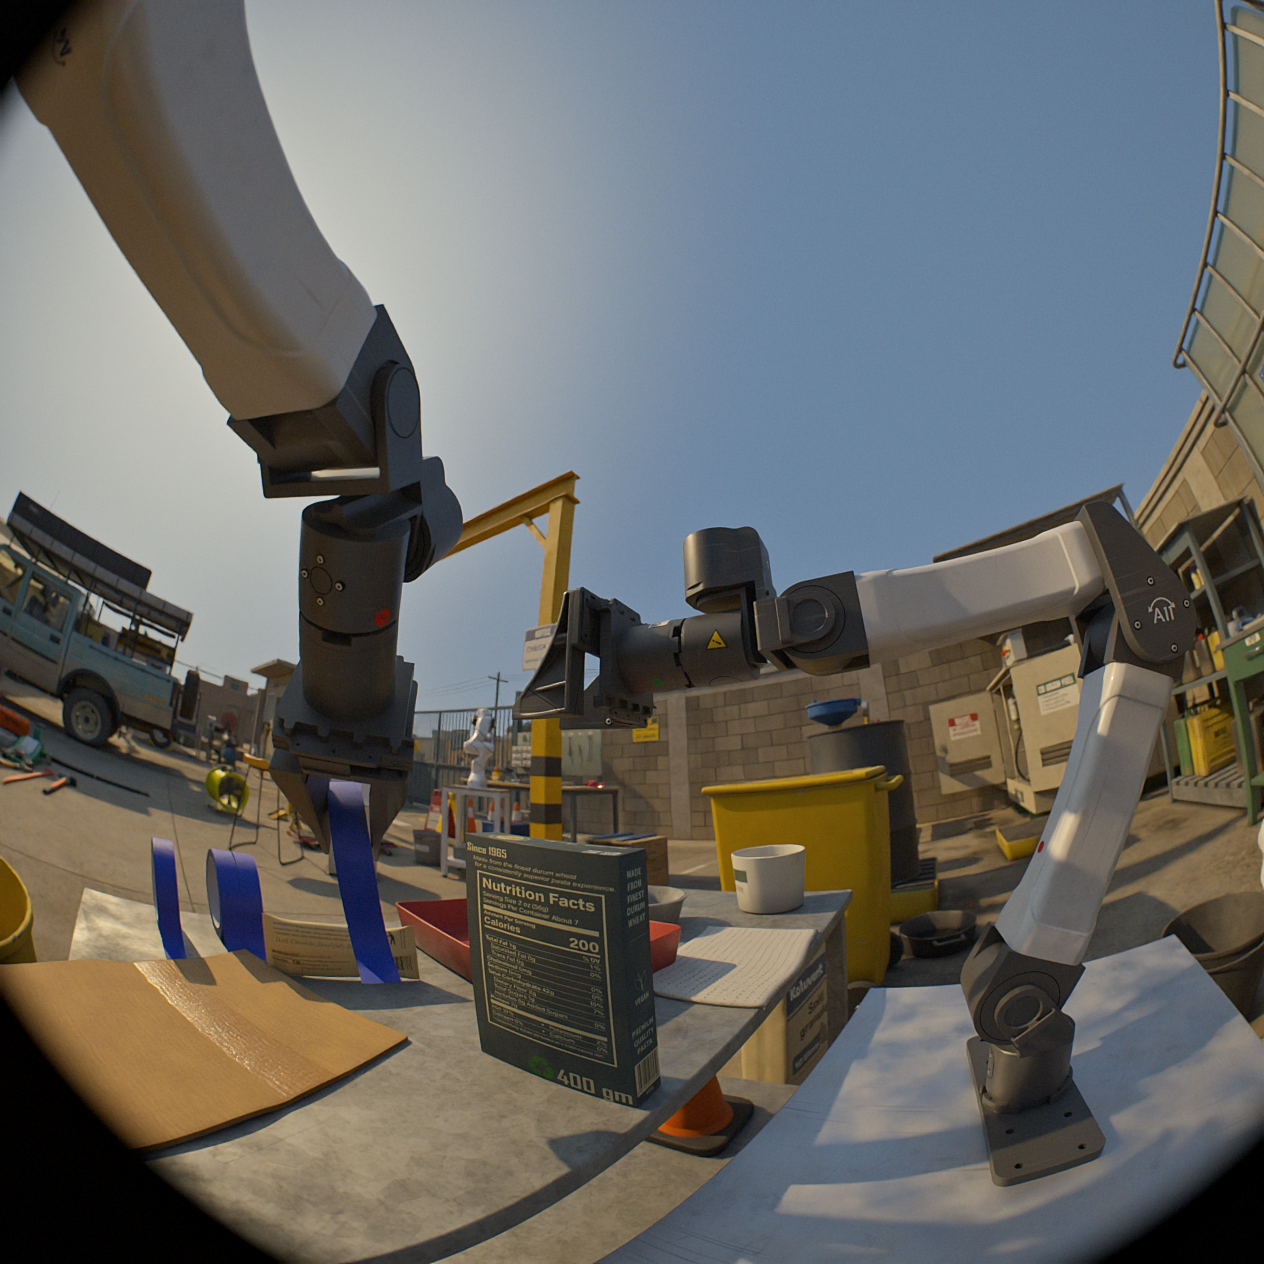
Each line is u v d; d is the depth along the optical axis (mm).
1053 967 144
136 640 3506
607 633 363
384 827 195
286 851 2076
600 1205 162
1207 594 1497
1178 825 1258
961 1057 185
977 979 175
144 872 704
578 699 336
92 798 929
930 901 1564
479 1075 154
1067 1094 81
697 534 382
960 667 4731
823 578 320
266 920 206
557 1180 71
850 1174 89
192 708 3781
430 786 7795
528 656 2403
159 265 56
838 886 1062
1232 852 685
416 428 191
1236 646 1030
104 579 2551
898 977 1064
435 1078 137
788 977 337
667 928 430
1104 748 200
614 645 362
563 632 363
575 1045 177
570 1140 106
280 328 102
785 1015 624
